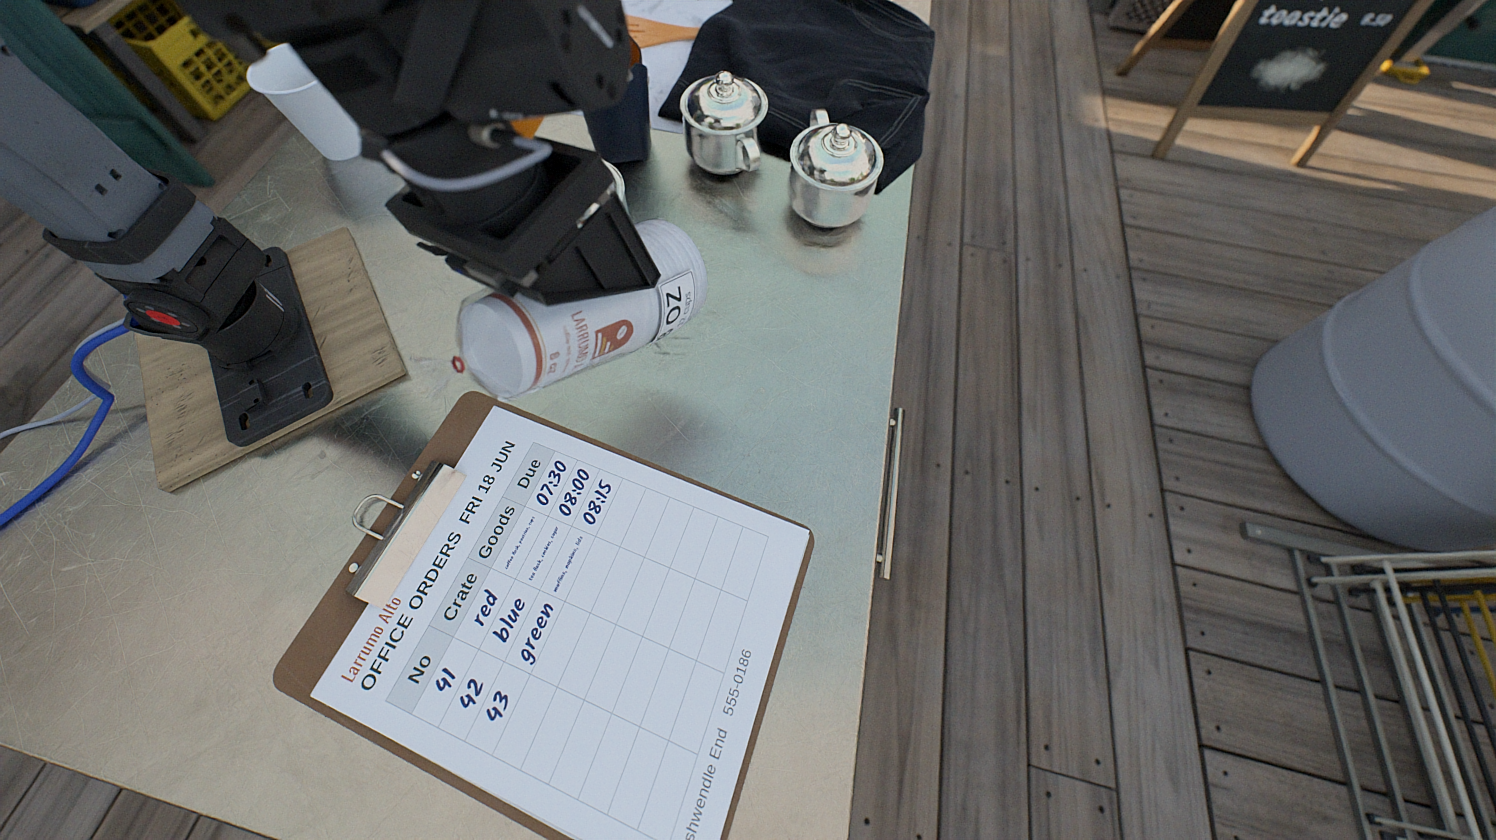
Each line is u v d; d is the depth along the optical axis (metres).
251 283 0.532
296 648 0.441
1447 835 0.957
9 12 1.332
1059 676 1.162
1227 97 1.789
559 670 0.436
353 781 0.403
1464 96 2.133
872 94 0.783
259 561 0.475
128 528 0.486
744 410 0.551
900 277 0.635
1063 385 1.496
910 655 1.176
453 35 0.214
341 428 0.535
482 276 0.312
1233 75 1.745
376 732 0.415
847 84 0.757
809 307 0.612
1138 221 1.790
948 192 1.838
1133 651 1.187
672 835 0.388
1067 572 1.263
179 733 0.415
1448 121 2.059
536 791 0.399
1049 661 1.175
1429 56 2.227
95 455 0.517
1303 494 1.361
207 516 0.492
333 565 0.474
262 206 0.670
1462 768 1.089
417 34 0.211
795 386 0.565
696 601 0.462
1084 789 1.070
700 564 0.476
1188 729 1.121
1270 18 1.637
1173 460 1.397
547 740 0.414
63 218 0.378
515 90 0.233
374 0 0.201
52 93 0.355
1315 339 1.318
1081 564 1.272
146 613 0.454
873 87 0.782
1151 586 1.252
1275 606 1.235
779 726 0.424
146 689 0.429
